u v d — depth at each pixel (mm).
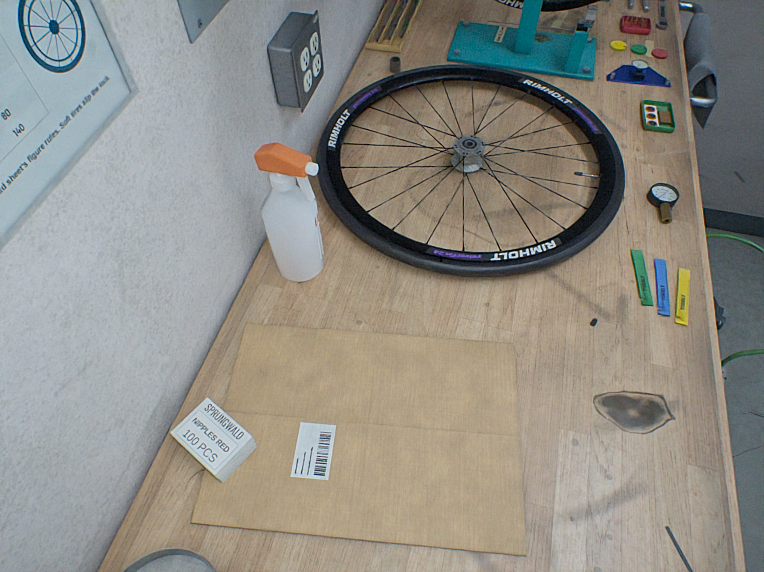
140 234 613
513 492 693
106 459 638
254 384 784
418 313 861
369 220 931
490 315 857
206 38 663
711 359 809
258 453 725
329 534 665
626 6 1418
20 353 478
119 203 567
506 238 951
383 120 1147
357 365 801
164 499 696
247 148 834
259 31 794
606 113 1156
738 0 1504
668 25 1346
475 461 717
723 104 1747
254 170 875
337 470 711
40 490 539
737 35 1575
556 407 766
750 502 1544
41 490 540
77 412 570
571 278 899
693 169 1052
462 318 854
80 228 519
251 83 803
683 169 1052
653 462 720
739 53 1612
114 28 509
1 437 477
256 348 819
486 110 1165
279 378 790
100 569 649
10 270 450
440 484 699
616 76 1228
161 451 733
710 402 769
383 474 707
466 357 808
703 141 1868
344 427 745
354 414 756
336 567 649
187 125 661
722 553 655
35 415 511
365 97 1136
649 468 715
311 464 716
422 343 822
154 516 684
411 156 1079
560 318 853
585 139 1106
